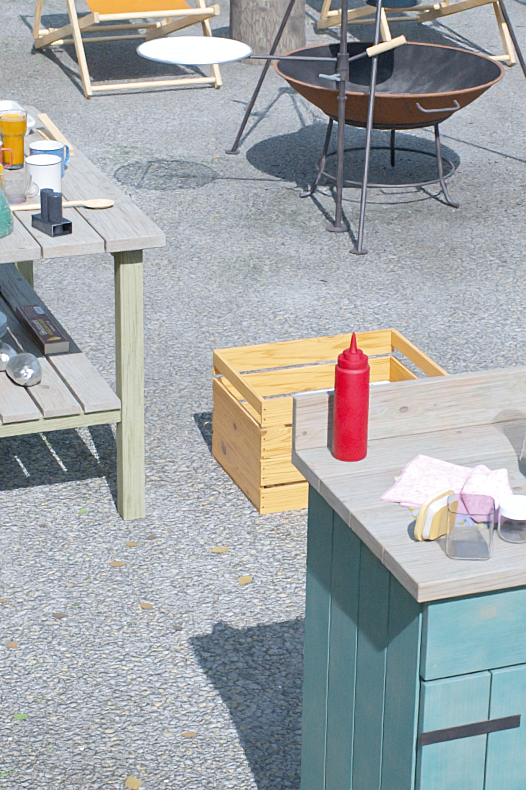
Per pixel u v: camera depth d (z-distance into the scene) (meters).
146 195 7.372
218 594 4.580
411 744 2.983
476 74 7.431
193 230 7.003
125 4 8.769
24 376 4.824
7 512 4.952
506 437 3.286
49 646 4.354
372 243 6.899
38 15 9.144
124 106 8.530
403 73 7.602
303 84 7.038
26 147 5.253
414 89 7.545
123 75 9.026
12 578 4.637
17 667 4.271
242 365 5.186
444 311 6.295
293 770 3.926
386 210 7.244
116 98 8.651
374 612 3.057
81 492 5.061
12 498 5.024
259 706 4.141
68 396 4.805
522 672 2.966
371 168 7.730
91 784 3.873
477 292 6.459
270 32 9.169
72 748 3.987
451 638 2.897
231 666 4.287
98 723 4.073
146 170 7.665
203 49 6.842
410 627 2.931
